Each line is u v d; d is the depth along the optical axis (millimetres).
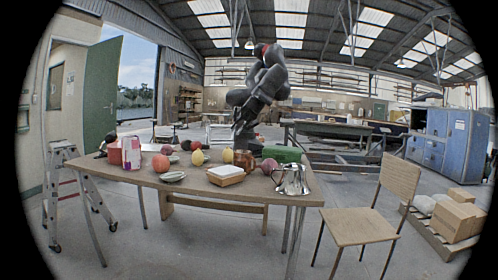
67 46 2524
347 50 11674
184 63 12049
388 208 2154
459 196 1596
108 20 4990
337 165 3089
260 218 2011
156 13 7994
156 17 8096
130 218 1712
